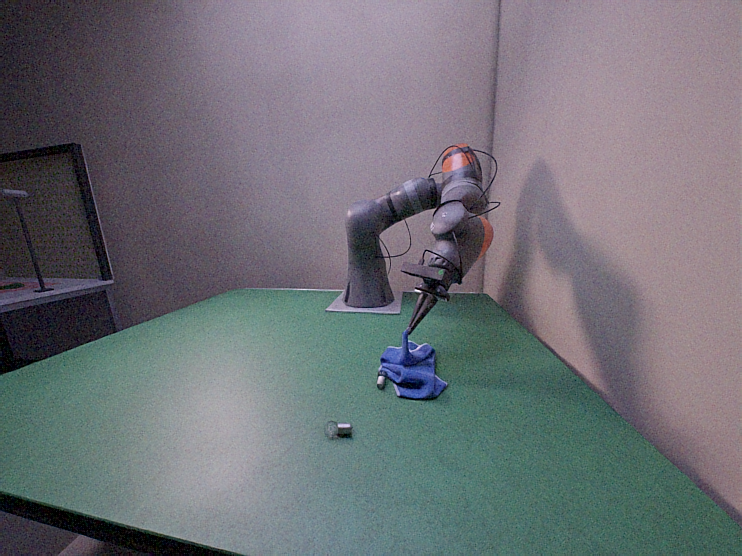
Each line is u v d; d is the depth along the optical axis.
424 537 0.259
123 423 0.426
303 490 0.310
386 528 0.268
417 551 0.248
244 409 0.454
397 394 0.473
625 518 0.268
